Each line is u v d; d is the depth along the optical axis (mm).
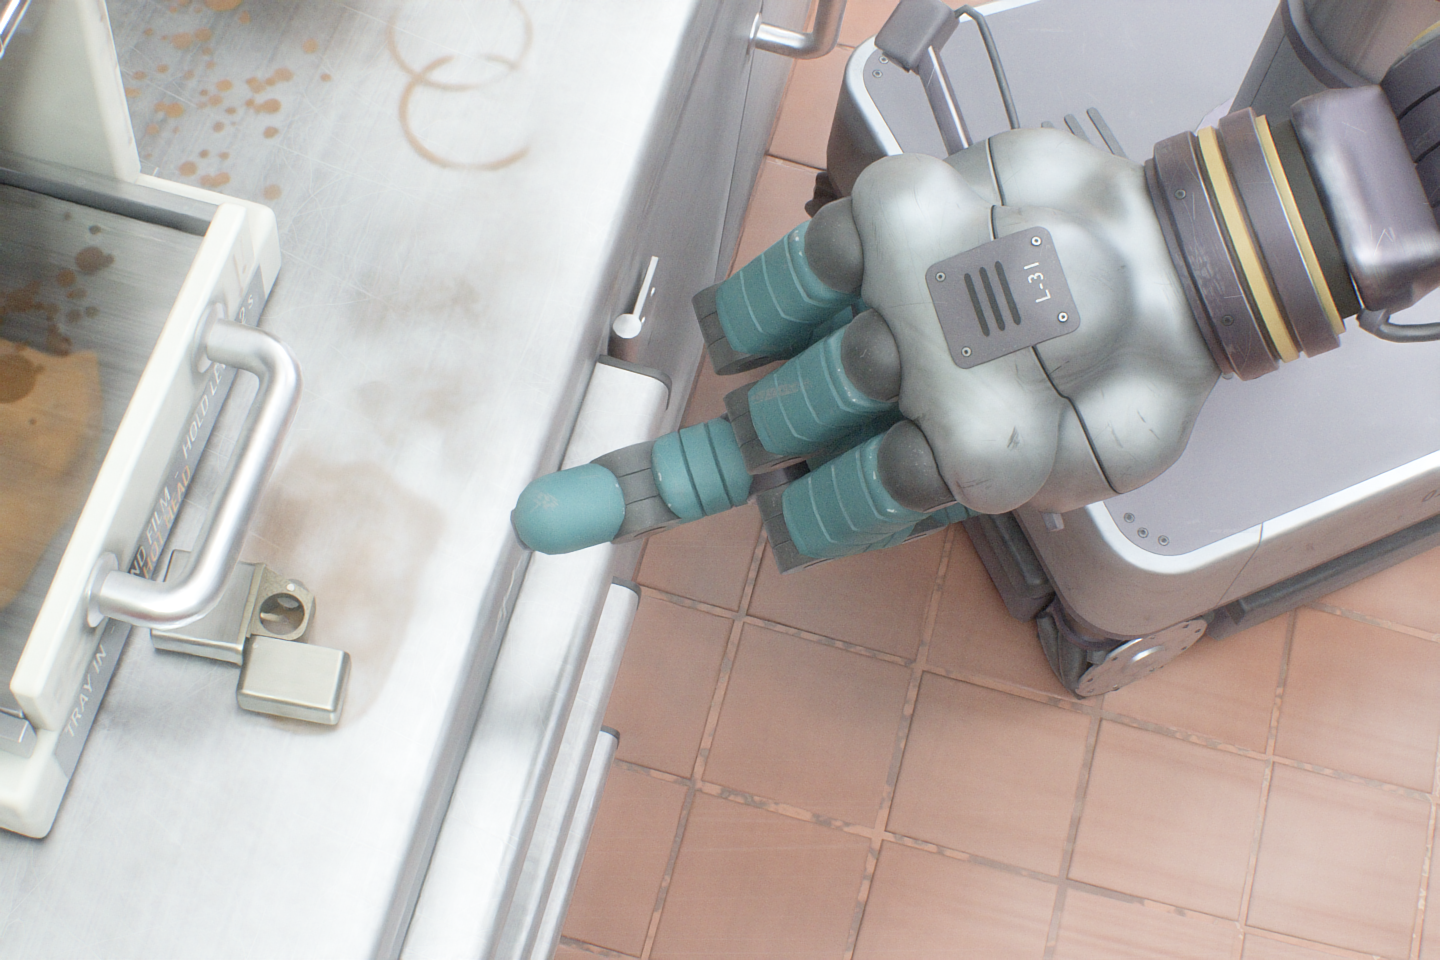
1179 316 666
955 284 650
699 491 797
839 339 687
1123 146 1752
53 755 753
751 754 1776
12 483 781
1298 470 1623
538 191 930
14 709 740
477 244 914
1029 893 1739
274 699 792
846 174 1815
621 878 1714
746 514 1878
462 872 859
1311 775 1811
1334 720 1838
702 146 1213
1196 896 1750
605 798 1745
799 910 1717
